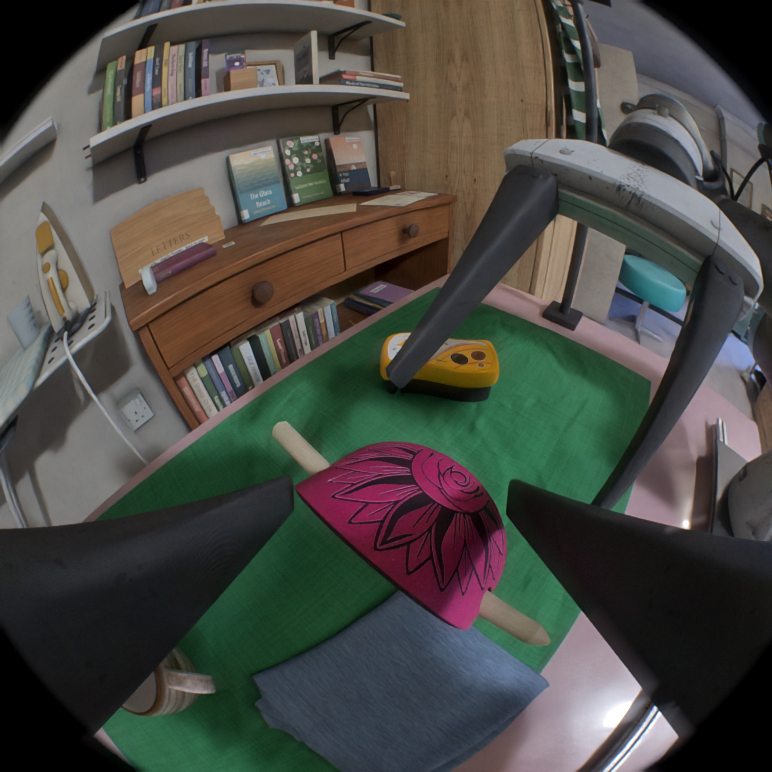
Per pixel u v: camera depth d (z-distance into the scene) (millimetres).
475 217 828
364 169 852
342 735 104
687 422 291
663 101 71
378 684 139
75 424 508
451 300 102
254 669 146
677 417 59
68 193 274
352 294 1055
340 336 448
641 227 85
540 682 123
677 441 273
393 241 702
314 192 770
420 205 691
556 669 136
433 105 652
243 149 581
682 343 66
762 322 144
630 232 93
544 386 356
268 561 219
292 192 724
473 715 113
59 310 258
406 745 98
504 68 447
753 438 238
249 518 62
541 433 305
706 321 59
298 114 621
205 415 580
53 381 422
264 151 610
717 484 190
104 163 314
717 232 57
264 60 425
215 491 266
